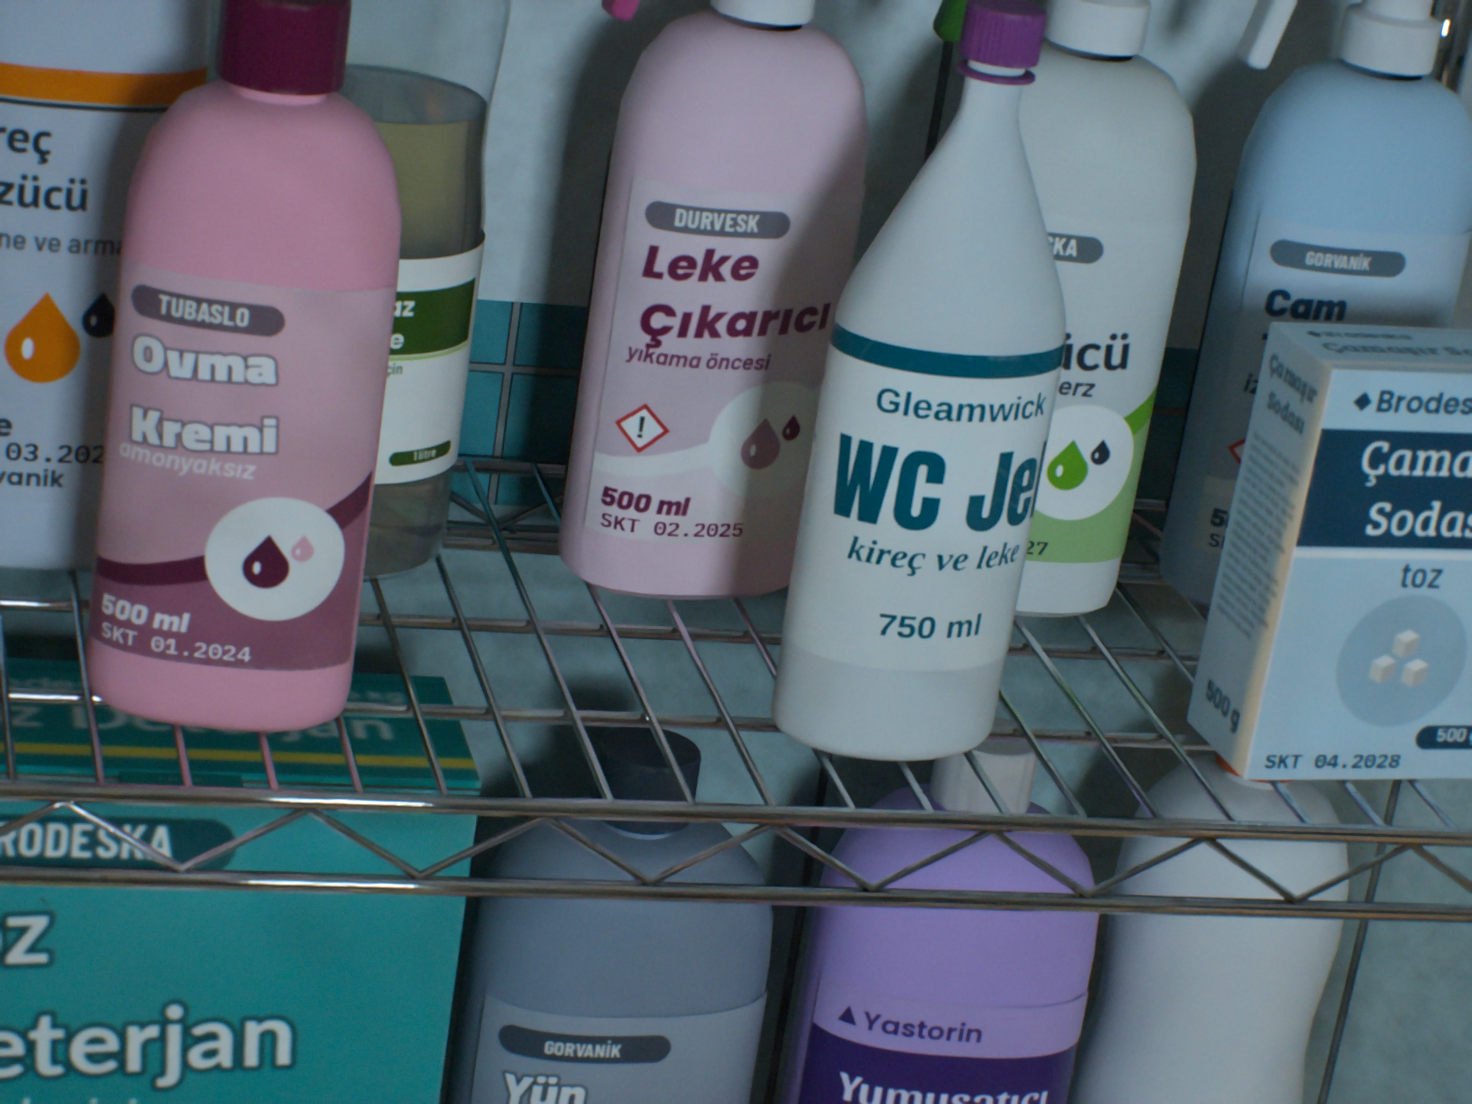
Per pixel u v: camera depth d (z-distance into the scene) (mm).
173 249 1040
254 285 1042
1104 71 1212
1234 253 1277
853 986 1329
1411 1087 1575
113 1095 1243
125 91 1132
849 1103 1344
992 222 1091
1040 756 1171
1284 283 1265
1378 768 1189
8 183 1134
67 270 1149
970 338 1093
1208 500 1299
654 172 1188
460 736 1259
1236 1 1359
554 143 1321
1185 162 1230
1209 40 1363
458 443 1233
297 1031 1249
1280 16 1241
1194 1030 1365
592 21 1307
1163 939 1358
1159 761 1482
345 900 1233
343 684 1106
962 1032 1333
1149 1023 1374
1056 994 1339
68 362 1161
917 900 1126
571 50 1309
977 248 1090
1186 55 1363
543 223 1332
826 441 1114
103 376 1167
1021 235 1097
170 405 1055
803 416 1237
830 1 1324
